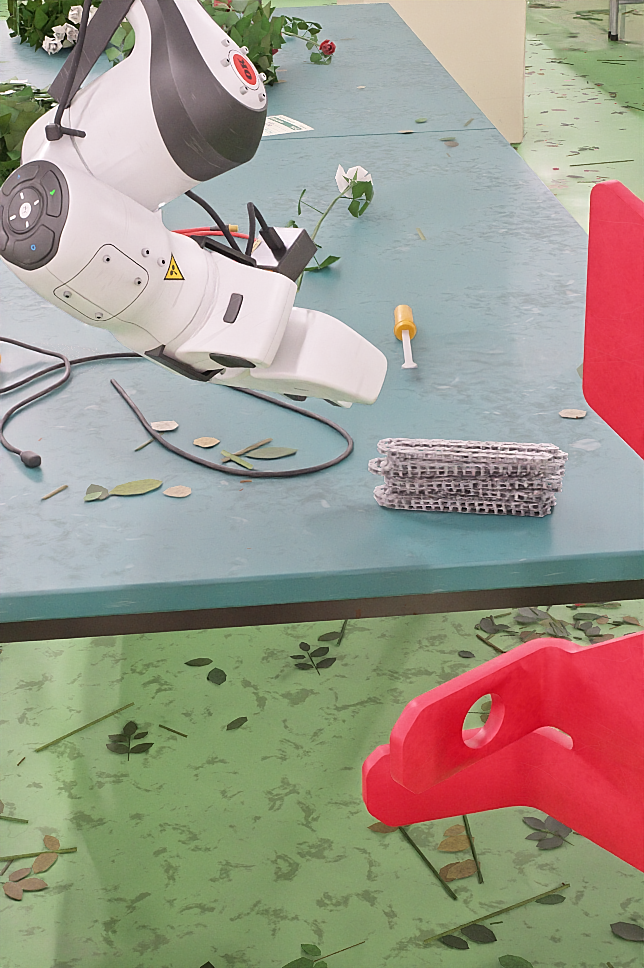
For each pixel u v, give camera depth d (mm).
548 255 2095
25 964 2015
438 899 2103
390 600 1357
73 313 1040
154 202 1075
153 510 1417
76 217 985
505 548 1327
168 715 2532
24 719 2536
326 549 1336
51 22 3731
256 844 2223
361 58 3518
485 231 2210
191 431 1582
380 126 2862
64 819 2291
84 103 1051
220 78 1015
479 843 2209
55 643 2753
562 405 1613
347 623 2783
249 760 2411
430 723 591
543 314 1876
